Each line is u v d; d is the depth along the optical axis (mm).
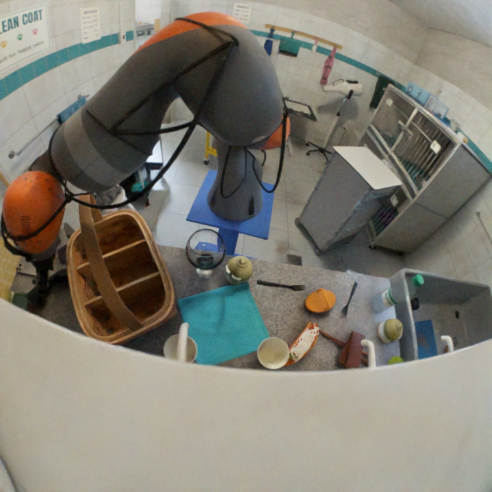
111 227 577
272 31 1620
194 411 65
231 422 64
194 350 487
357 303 678
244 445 60
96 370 65
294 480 52
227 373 74
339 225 1507
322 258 1870
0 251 541
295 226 2015
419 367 81
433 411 66
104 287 316
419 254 1815
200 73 184
